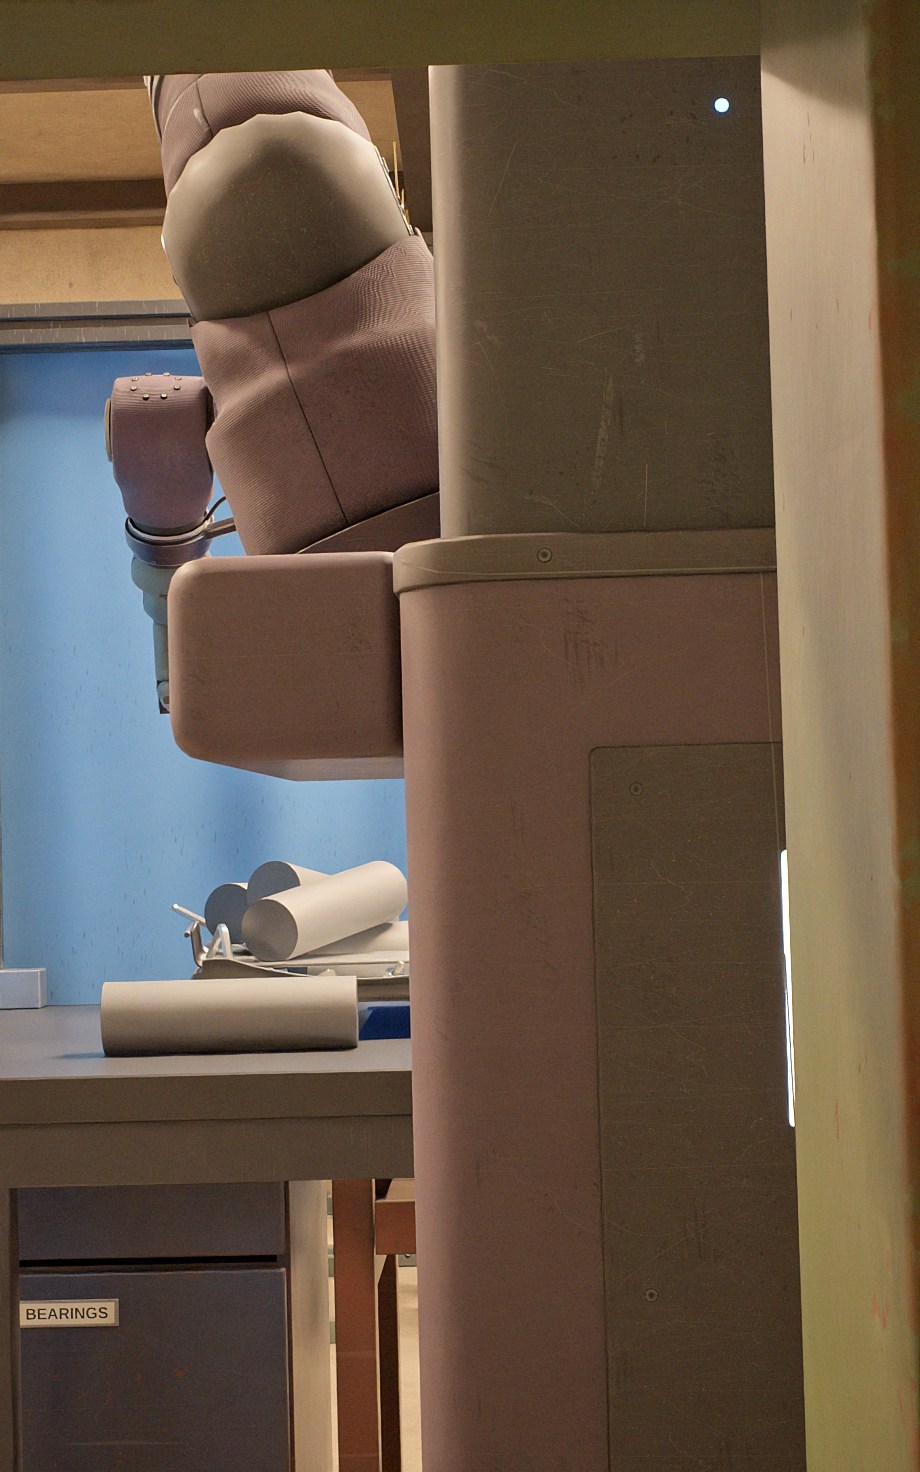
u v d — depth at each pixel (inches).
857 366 8.14
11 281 380.07
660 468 32.31
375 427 40.47
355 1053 63.18
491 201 32.64
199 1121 58.97
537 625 31.69
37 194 380.34
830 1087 9.37
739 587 31.57
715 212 32.43
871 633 7.99
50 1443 90.44
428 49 12.03
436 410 40.74
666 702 31.55
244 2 11.30
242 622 35.55
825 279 8.88
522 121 32.64
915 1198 7.56
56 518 87.86
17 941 87.56
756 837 31.32
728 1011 31.23
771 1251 31.06
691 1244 31.12
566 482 32.37
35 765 87.56
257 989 64.37
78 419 88.11
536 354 32.48
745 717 31.49
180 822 87.76
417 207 349.76
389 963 68.97
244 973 67.81
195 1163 58.93
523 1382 31.24
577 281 32.49
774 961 31.23
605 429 32.38
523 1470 31.19
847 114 8.21
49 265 380.13
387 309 41.34
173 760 87.82
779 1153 31.11
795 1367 30.97
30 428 88.10
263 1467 90.15
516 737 31.64
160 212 374.51
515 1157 31.38
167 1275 90.60
